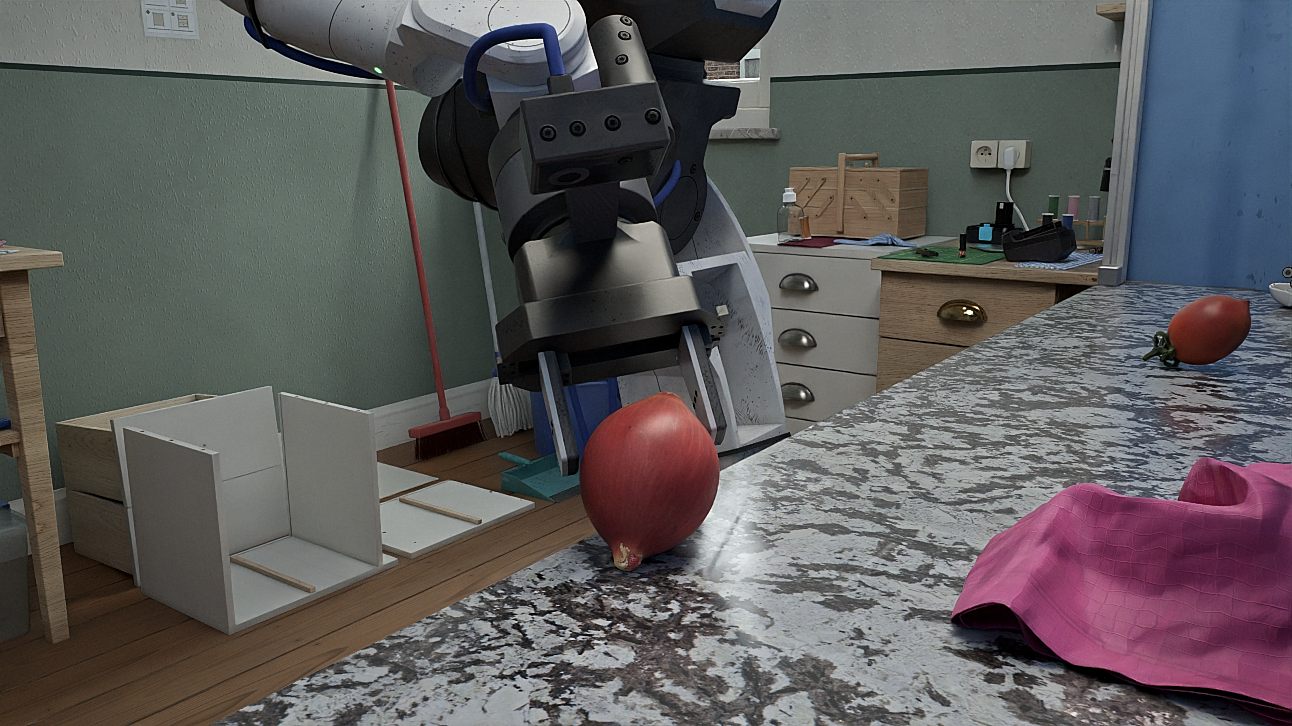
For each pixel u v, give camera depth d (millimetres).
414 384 3447
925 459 662
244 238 2870
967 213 2632
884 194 2490
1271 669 380
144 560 2240
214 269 2808
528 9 596
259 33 695
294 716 365
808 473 634
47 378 2489
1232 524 396
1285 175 1384
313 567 2375
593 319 524
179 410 2363
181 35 2651
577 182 505
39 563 2008
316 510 2483
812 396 2454
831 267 2368
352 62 676
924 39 2619
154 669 1945
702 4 805
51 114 2423
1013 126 2528
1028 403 805
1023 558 429
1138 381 879
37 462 1973
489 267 3479
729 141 3005
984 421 753
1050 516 447
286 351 3026
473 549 2520
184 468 2069
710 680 389
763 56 3049
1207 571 404
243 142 2832
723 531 539
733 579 480
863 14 2702
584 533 2623
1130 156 1454
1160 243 1495
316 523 2493
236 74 2790
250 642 2050
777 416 952
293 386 3061
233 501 2482
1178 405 798
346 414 2347
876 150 2746
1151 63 1461
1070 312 1241
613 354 556
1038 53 2465
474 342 3652
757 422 965
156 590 2231
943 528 543
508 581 478
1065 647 402
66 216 2479
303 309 3056
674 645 417
